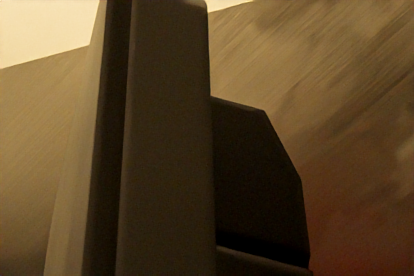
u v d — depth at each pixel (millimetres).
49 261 69
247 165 57
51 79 126
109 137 50
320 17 127
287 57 130
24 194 137
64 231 59
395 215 152
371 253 157
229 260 52
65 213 61
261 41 128
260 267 52
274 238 54
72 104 129
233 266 52
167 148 51
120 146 50
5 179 135
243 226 54
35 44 121
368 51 132
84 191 50
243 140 59
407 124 141
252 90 133
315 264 156
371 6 127
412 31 131
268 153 59
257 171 57
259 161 58
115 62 55
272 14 125
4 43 120
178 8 60
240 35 127
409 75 135
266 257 53
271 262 52
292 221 55
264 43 128
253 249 53
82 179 53
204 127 52
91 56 64
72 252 51
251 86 132
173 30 58
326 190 146
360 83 135
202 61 57
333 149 142
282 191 56
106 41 56
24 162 134
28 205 139
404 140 143
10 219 140
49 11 118
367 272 160
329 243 154
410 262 160
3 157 133
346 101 136
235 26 126
